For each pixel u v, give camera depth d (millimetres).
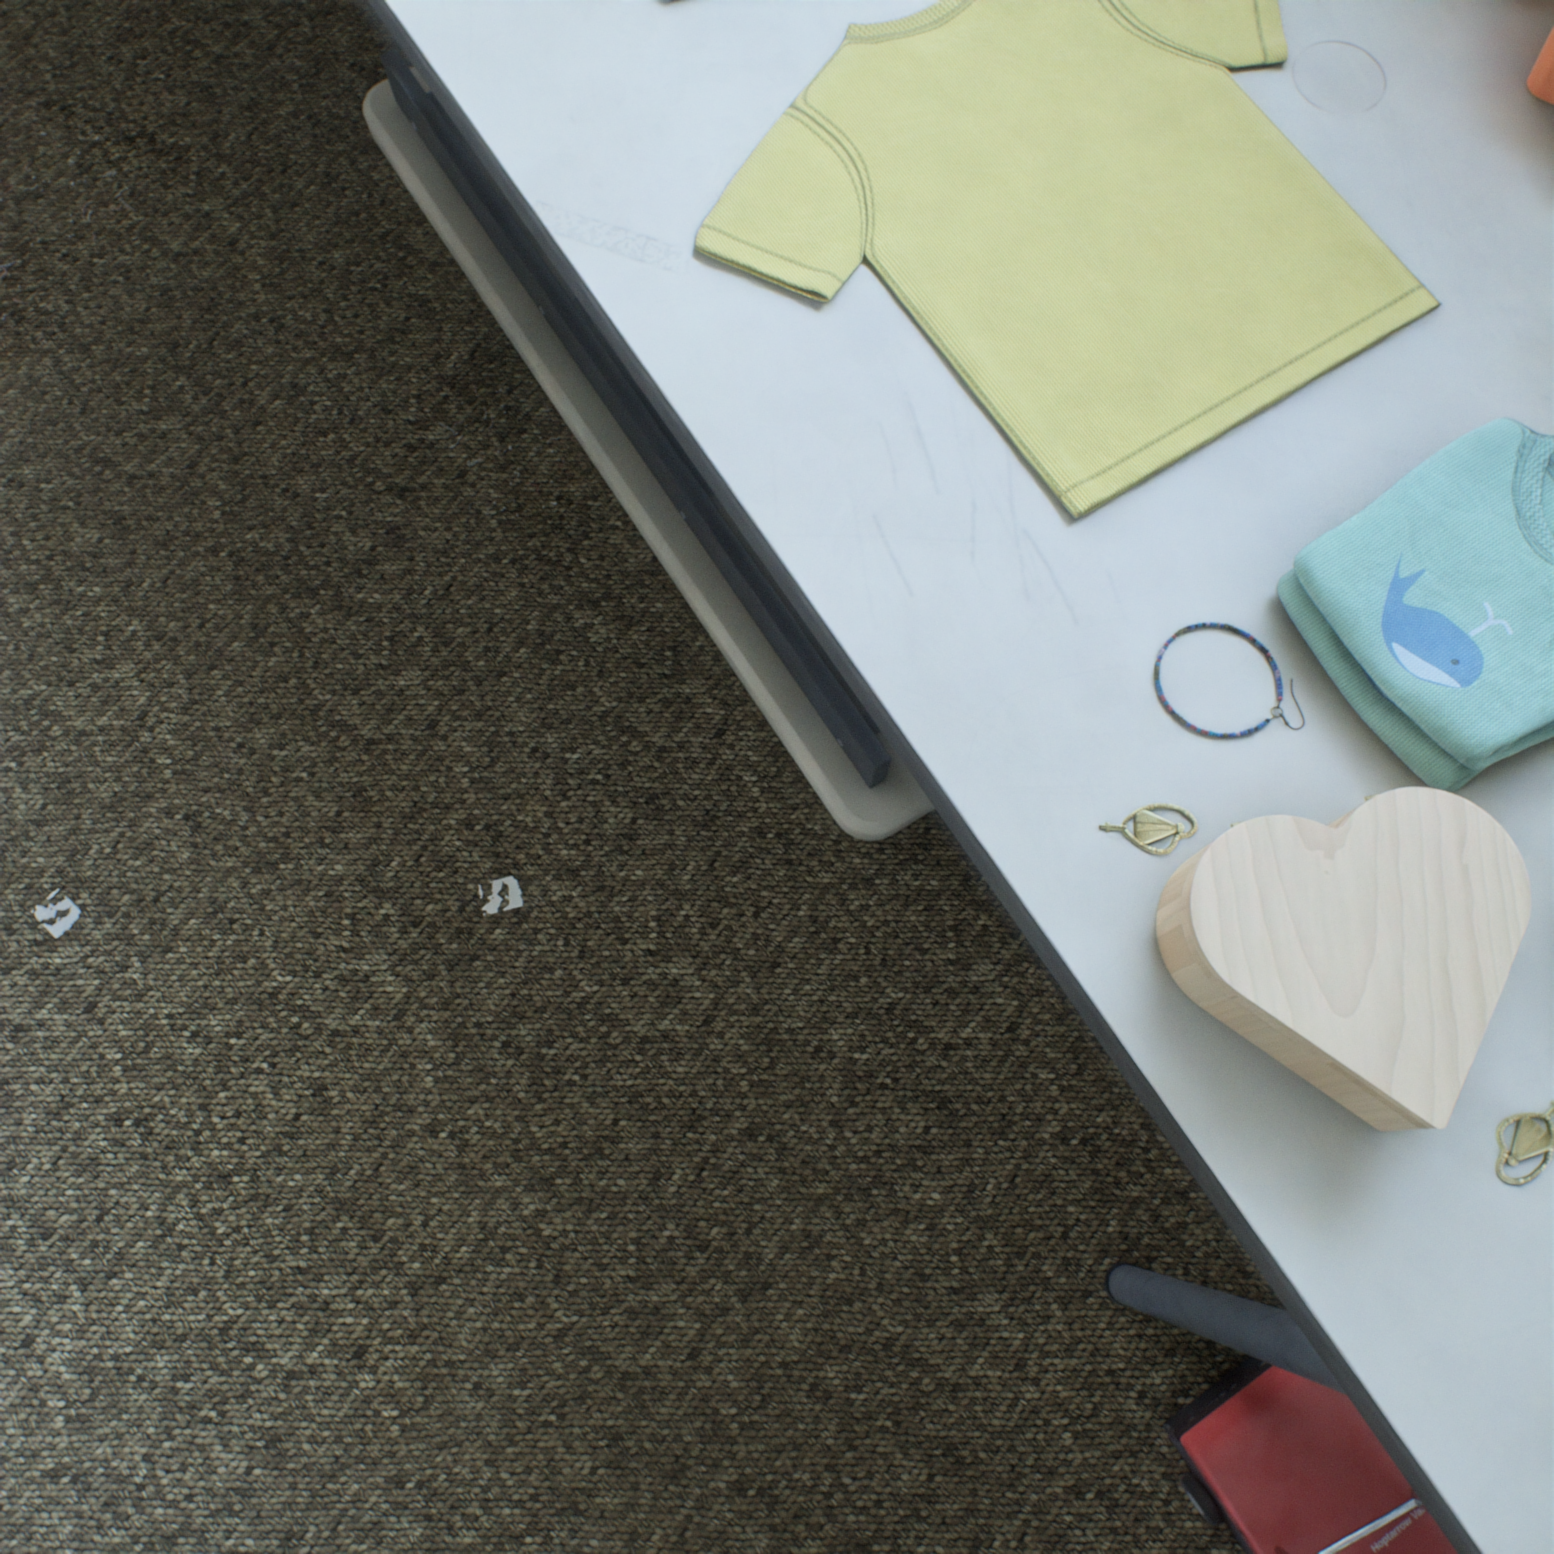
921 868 1373
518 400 1534
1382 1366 550
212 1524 1168
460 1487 1182
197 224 1598
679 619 1453
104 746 1389
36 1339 1210
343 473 1498
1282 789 629
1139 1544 1183
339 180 1624
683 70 755
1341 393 699
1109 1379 1225
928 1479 1195
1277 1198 570
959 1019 1325
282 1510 1173
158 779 1379
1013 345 697
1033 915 607
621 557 1475
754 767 1402
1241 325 705
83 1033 1297
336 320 1561
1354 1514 1126
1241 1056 589
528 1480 1186
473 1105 1286
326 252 1591
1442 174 747
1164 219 726
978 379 689
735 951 1340
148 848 1356
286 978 1319
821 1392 1215
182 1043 1296
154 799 1373
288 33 1694
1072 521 671
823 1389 1216
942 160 734
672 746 1407
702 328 701
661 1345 1223
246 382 1531
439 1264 1240
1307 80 765
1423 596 623
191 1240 1240
